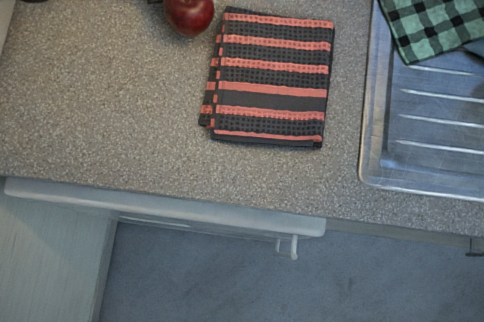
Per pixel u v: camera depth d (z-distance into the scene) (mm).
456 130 726
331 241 1580
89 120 705
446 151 718
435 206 696
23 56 723
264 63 704
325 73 701
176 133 706
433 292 1556
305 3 759
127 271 1537
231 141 706
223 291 1534
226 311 1521
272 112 689
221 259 1555
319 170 701
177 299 1524
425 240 1327
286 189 693
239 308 1525
